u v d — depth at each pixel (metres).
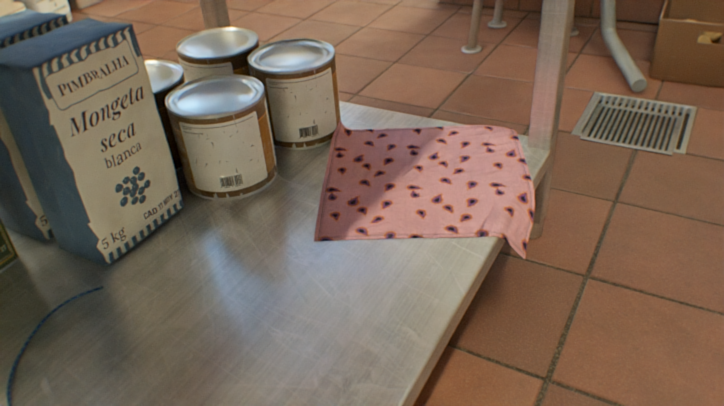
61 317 0.808
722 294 1.050
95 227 0.851
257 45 1.177
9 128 0.848
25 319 0.809
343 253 0.880
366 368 0.709
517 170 1.030
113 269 0.882
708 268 1.104
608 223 1.230
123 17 2.489
